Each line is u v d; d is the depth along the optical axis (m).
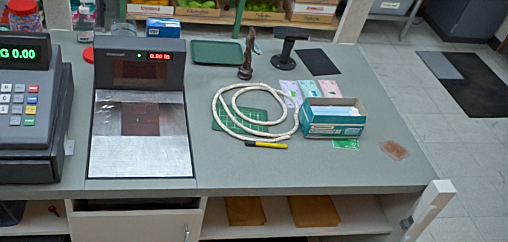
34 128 1.100
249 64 1.565
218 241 1.964
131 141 1.305
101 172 1.208
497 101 3.445
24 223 1.338
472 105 3.361
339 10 4.155
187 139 1.343
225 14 3.560
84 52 1.552
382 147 1.439
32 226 1.335
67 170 1.199
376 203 1.666
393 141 1.466
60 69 1.283
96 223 1.278
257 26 3.772
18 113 1.108
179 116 1.410
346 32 1.842
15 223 1.323
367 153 1.409
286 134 1.404
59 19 1.640
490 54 3.977
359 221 1.595
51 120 1.140
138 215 1.275
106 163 1.233
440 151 2.946
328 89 1.622
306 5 3.503
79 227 1.282
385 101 1.619
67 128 1.287
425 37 4.038
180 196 1.233
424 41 3.982
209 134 1.372
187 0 3.570
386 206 1.628
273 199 1.613
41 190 1.142
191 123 1.396
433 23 4.150
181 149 1.310
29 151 1.091
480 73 3.707
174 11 3.450
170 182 1.218
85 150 1.258
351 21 1.806
